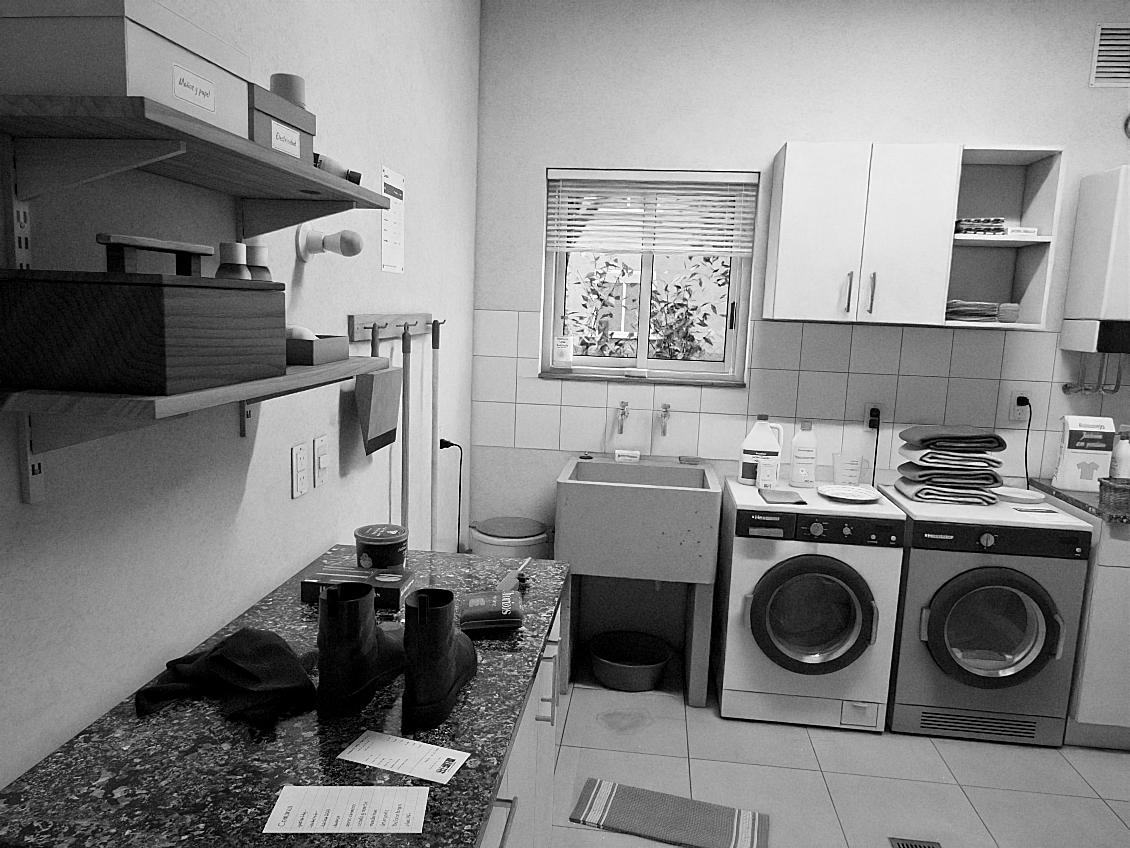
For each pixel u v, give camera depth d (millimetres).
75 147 983
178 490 1401
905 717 3019
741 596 3016
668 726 3036
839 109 3296
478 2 3363
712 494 3011
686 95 3358
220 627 1567
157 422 1021
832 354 3432
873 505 3014
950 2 3191
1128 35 3141
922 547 2918
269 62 1637
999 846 2413
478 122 3474
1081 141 3206
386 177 2360
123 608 1270
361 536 1842
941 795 2660
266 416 1708
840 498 3028
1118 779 2793
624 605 3703
